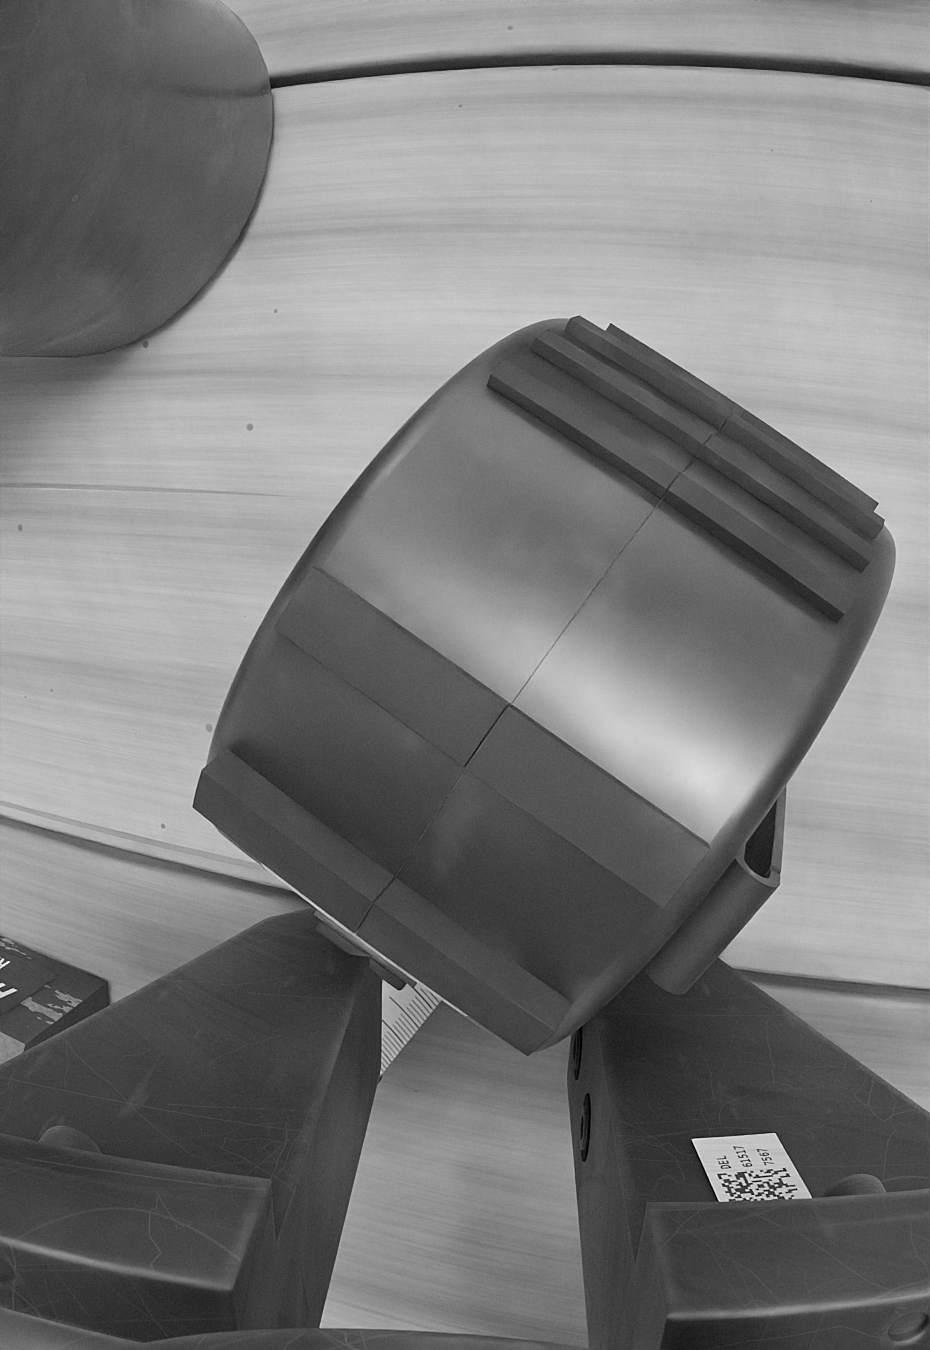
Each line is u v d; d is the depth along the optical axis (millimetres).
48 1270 53
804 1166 78
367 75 157
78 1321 53
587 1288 90
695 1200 73
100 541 185
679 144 141
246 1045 97
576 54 143
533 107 146
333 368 164
